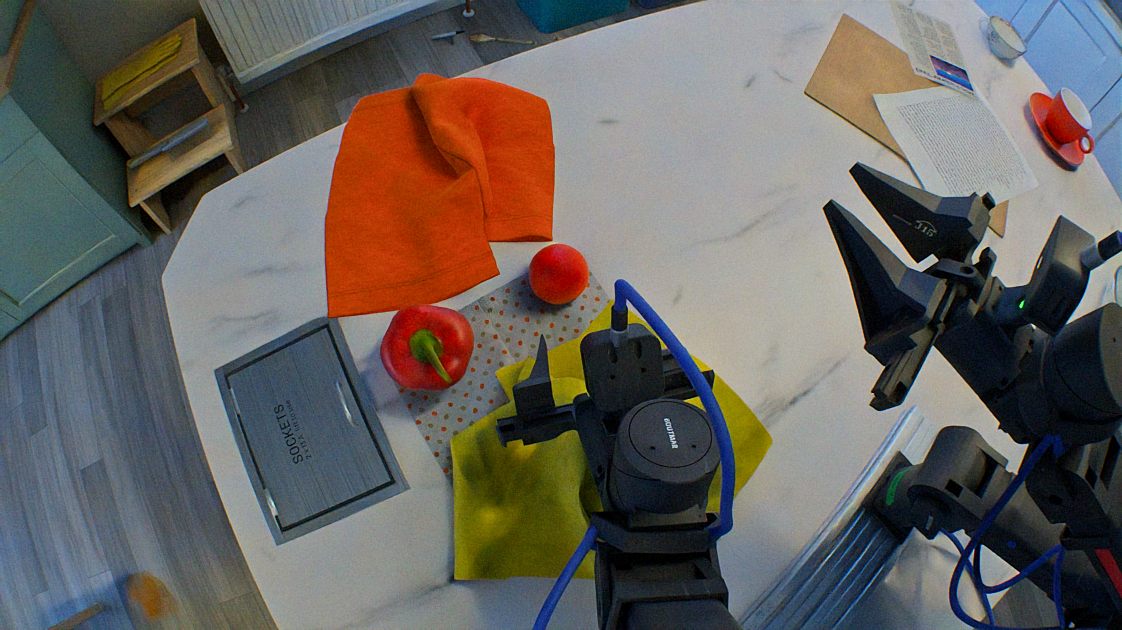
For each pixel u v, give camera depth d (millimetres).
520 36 1917
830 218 303
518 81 694
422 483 520
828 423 556
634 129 674
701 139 674
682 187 648
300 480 511
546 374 464
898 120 708
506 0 1989
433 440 535
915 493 404
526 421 449
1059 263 196
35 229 1159
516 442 525
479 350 569
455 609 478
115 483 1291
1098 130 1327
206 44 1530
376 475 519
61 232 1246
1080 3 1145
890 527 481
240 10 1384
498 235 611
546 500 514
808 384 570
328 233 604
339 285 583
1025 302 231
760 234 631
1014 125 747
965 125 724
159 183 1398
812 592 464
